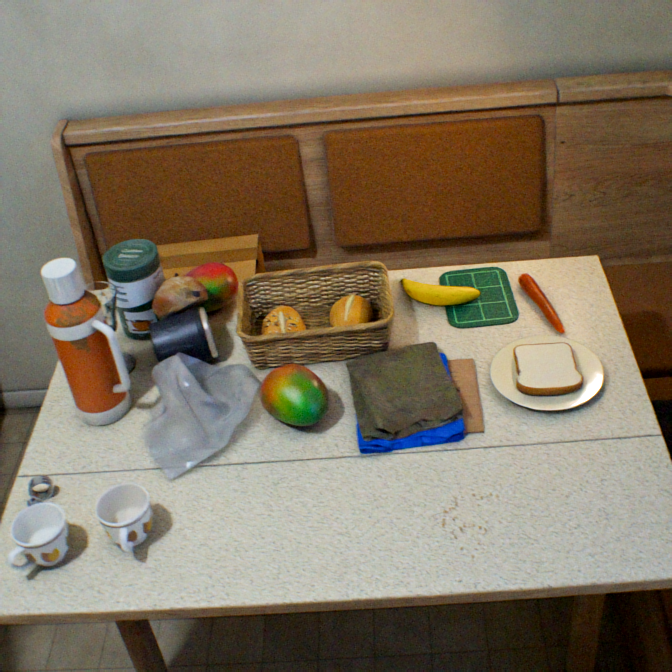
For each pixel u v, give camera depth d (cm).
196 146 220.6
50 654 213.7
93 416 158.5
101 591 133.0
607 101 214.3
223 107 219.9
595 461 143.2
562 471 142.3
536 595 127.7
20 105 223.0
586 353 160.6
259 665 206.9
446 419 150.5
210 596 130.7
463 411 153.9
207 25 211.1
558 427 149.5
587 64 216.2
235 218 230.0
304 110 214.8
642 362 202.9
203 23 210.8
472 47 214.0
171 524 141.6
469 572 129.7
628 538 131.3
